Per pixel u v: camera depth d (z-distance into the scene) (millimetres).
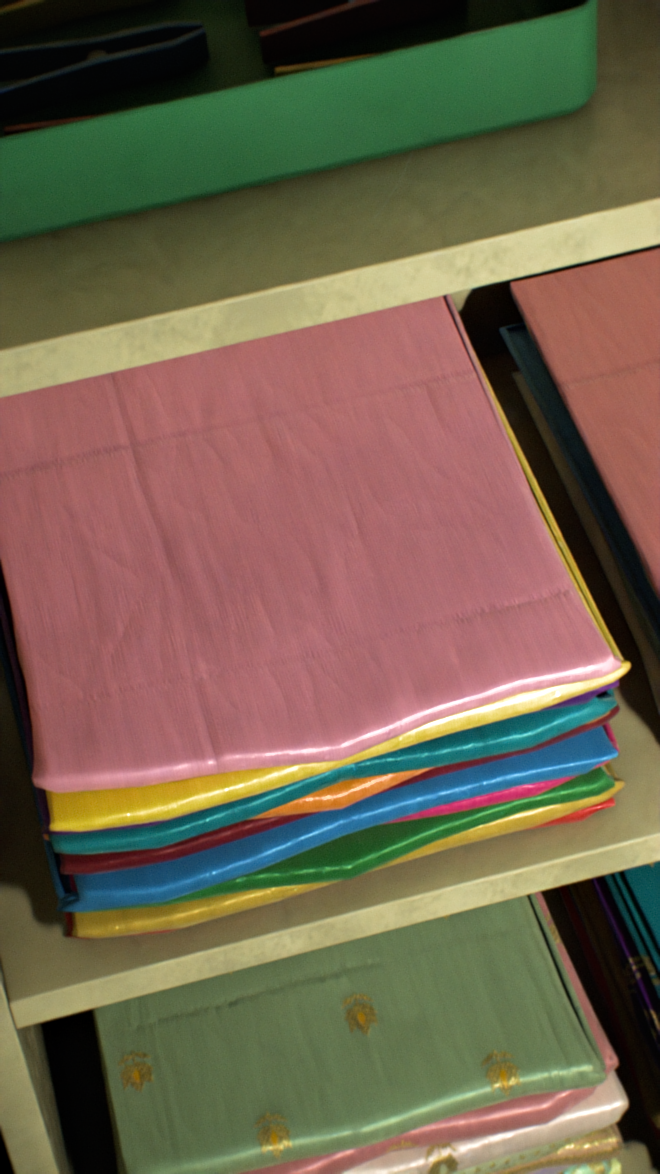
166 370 1063
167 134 751
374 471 1006
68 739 916
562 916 1378
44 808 925
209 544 984
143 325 738
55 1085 1215
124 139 749
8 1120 1008
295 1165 1115
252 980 1172
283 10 831
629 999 1281
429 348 1058
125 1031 1159
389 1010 1152
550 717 938
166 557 981
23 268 759
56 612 965
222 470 1015
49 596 972
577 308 1123
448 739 933
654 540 1015
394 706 914
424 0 823
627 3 831
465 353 1054
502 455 1006
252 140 761
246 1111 1121
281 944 973
